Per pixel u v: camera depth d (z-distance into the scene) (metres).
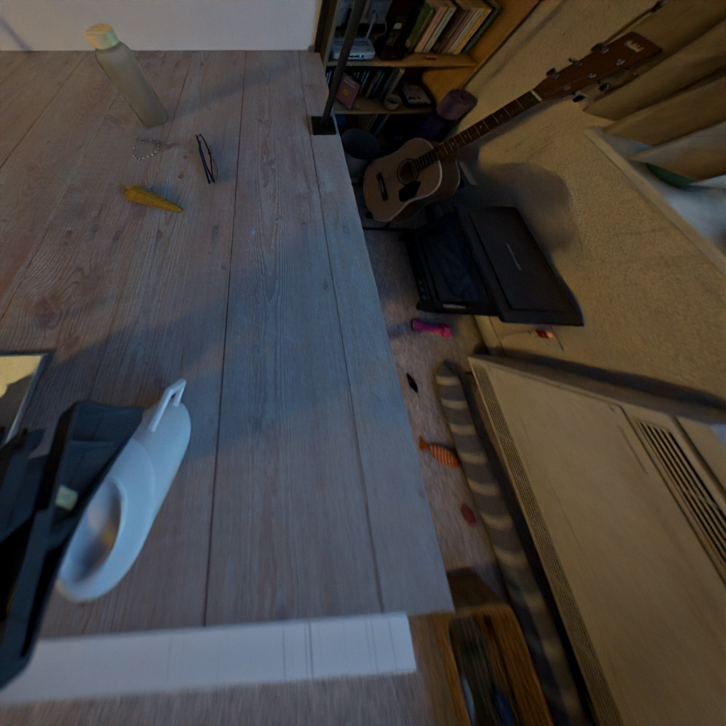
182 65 0.728
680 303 0.559
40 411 0.303
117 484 0.183
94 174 0.503
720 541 0.426
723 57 0.446
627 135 0.555
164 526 0.255
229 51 0.775
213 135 0.570
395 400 0.313
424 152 0.967
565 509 0.646
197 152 0.540
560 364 0.791
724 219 0.523
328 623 0.227
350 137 1.476
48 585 0.127
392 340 1.055
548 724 0.557
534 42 0.871
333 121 0.586
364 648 0.221
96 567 0.163
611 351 0.673
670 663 0.476
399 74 1.217
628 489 0.532
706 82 0.504
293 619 0.227
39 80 0.677
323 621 0.228
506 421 0.814
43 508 0.144
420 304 1.093
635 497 0.522
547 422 0.688
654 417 0.500
